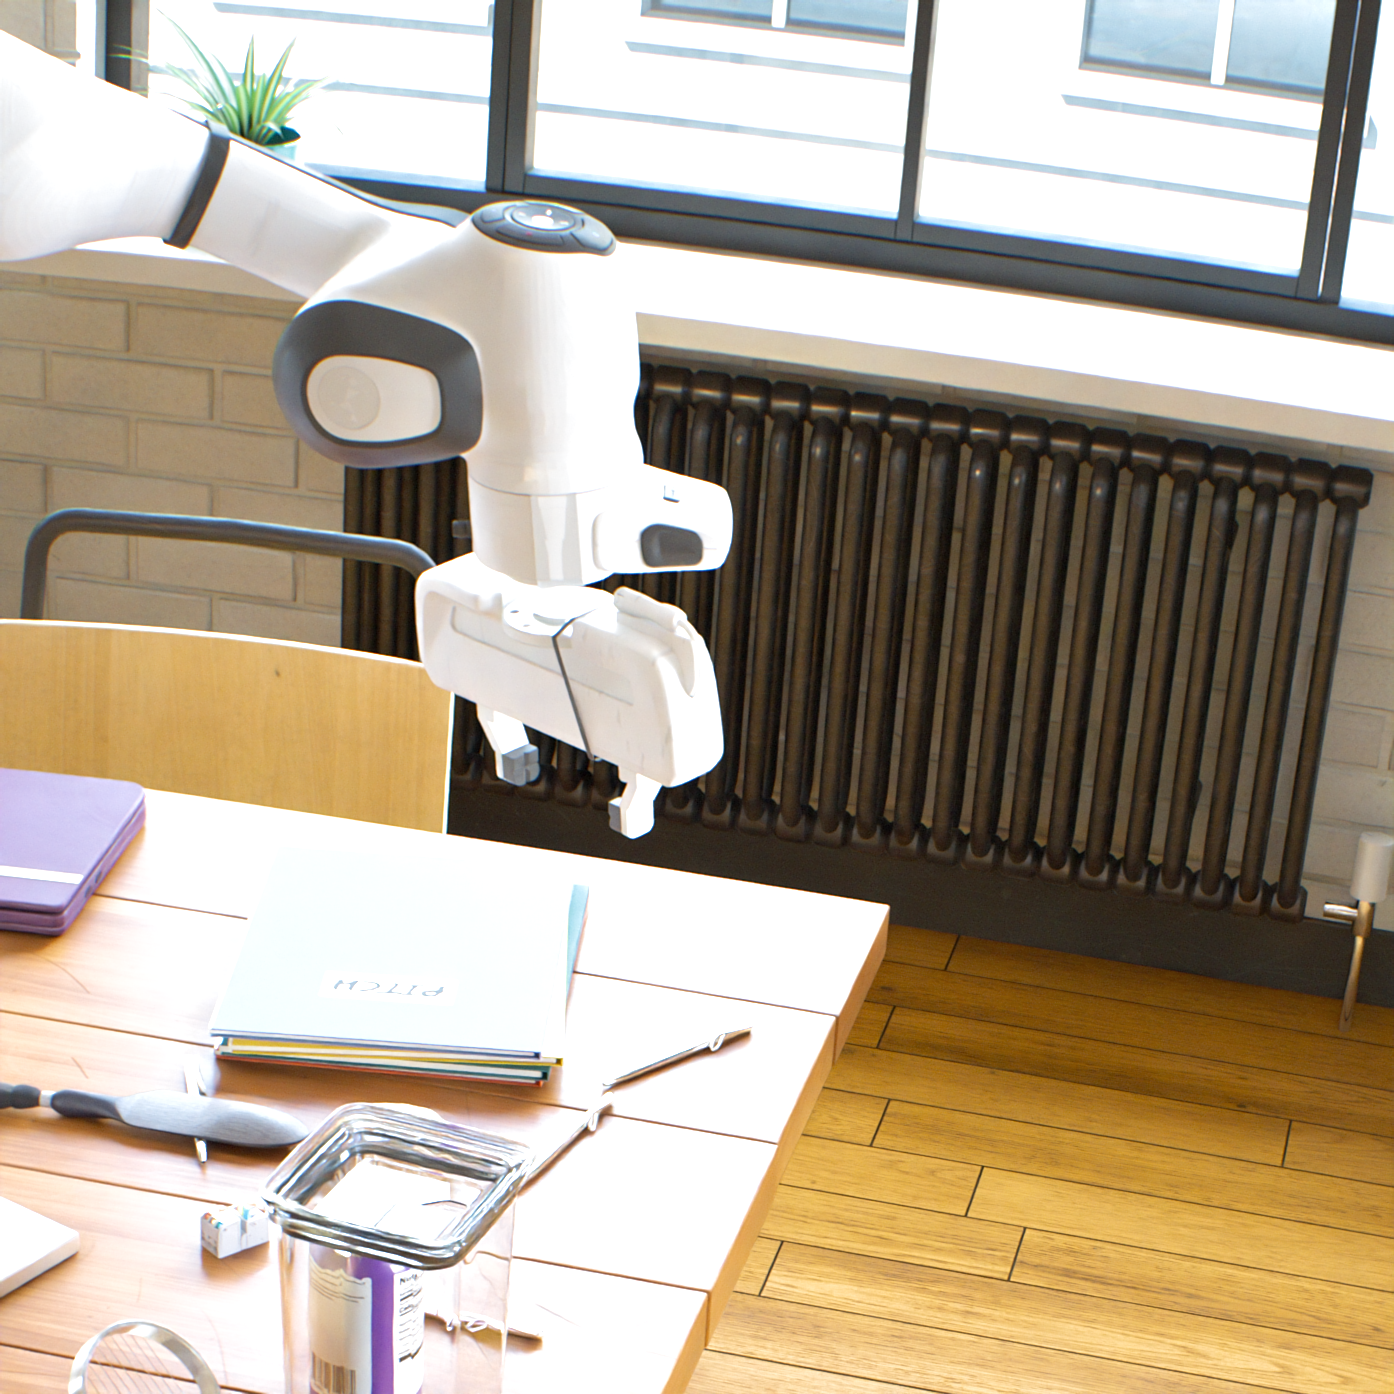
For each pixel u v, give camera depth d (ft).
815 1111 12.412
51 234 5.346
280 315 13.007
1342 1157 12.469
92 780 8.345
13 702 9.388
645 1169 7.116
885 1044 12.901
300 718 9.389
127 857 8.184
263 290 12.177
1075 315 12.378
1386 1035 13.346
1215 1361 11.214
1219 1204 12.096
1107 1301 11.473
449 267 5.238
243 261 5.630
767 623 12.764
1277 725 12.578
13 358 13.282
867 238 12.653
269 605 13.658
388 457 5.375
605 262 5.239
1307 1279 11.711
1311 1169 12.371
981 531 12.430
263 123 11.918
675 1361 6.513
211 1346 6.413
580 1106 7.320
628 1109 7.326
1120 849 13.478
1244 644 12.436
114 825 8.132
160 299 13.062
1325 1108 12.780
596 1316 6.620
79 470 13.485
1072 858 13.145
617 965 7.901
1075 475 12.492
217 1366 6.358
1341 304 12.466
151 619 13.765
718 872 13.818
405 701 9.282
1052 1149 12.327
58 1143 7.002
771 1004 7.804
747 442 12.423
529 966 7.648
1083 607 12.486
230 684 9.382
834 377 12.694
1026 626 13.063
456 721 13.222
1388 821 13.185
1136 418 12.568
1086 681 12.662
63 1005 7.515
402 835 8.411
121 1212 6.793
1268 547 12.259
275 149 12.126
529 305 5.210
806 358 11.933
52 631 9.316
